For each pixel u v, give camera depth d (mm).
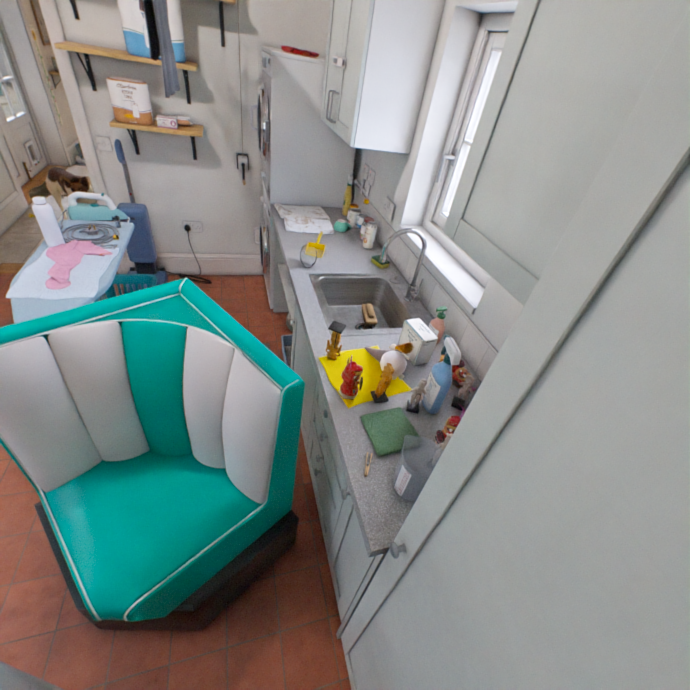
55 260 1630
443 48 1492
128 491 1222
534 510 416
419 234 1527
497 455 471
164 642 1342
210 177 2846
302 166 2392
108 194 2735
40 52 4277
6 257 3052
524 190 732
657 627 297
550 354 375
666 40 485
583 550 358
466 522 547
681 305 268
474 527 528
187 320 1188
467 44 1496
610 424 325
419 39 1518
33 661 1251
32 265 1578
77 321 1089
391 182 2038
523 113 724
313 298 1639
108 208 2019
